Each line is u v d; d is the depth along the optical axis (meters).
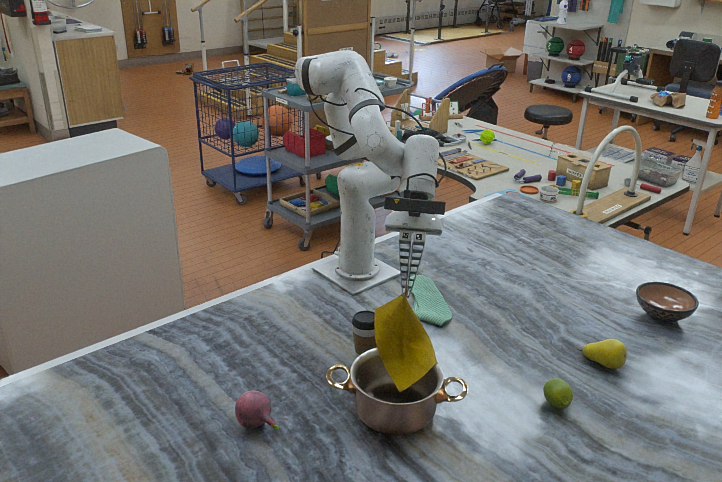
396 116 3.577
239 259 3.754
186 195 4.588
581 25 6.784
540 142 3.372
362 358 1.344
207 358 1.489
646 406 1.367
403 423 1.246
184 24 8.609
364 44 5.002
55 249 2.618
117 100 5.815
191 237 3.997
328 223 3.881
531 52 8.134
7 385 1.392
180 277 3.138
